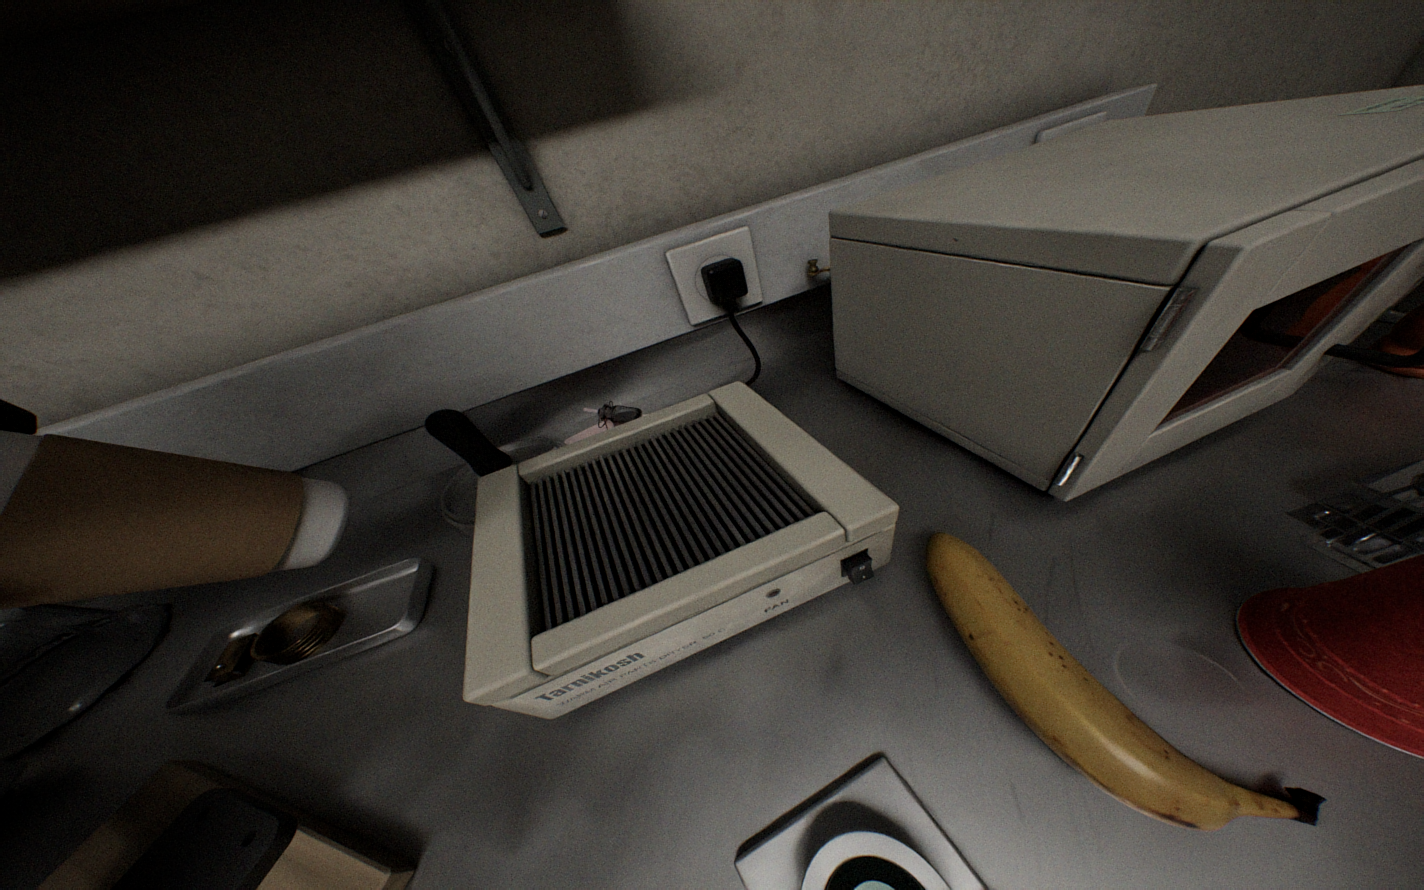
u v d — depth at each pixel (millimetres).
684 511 240
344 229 309
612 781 198
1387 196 142
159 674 318
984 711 188
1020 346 220
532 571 226
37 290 274
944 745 182
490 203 330
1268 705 169
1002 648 178
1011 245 197
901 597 237
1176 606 204
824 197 380
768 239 388
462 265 351
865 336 338
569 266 351
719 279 363
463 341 350
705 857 170
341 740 244
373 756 233
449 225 330
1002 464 278
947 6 353
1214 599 202
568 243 369
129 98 238
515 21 272
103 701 309
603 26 287
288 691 279
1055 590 222
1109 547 234
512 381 389
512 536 240
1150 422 209
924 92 392
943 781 173
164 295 297
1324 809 145
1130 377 182
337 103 267
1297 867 137
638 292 377
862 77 365
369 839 202
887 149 416
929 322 268
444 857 190
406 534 388
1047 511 260
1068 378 206
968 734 183
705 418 318
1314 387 289
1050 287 191
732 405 298
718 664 231
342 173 289
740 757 195
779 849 164
